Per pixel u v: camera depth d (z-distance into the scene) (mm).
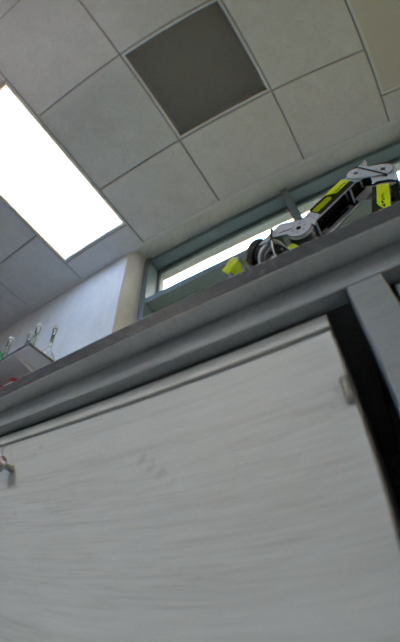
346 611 191
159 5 1382
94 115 1787
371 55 1558
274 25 1470
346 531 230
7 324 2933
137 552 302
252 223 2464
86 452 427
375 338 296
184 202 2228
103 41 1494
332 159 2173
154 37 1617
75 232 2338
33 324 2648
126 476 371
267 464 300
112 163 2008
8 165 1943
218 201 2230
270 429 321
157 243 2614
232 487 303
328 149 1981
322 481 265
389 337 289
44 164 1969
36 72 1567
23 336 2616
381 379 481
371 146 2097
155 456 369
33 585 327
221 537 276
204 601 243
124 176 2074
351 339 464
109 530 334
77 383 493
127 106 1767
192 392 401
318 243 368
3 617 311
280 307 382
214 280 2215
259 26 1476
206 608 238
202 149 1978
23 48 1458
